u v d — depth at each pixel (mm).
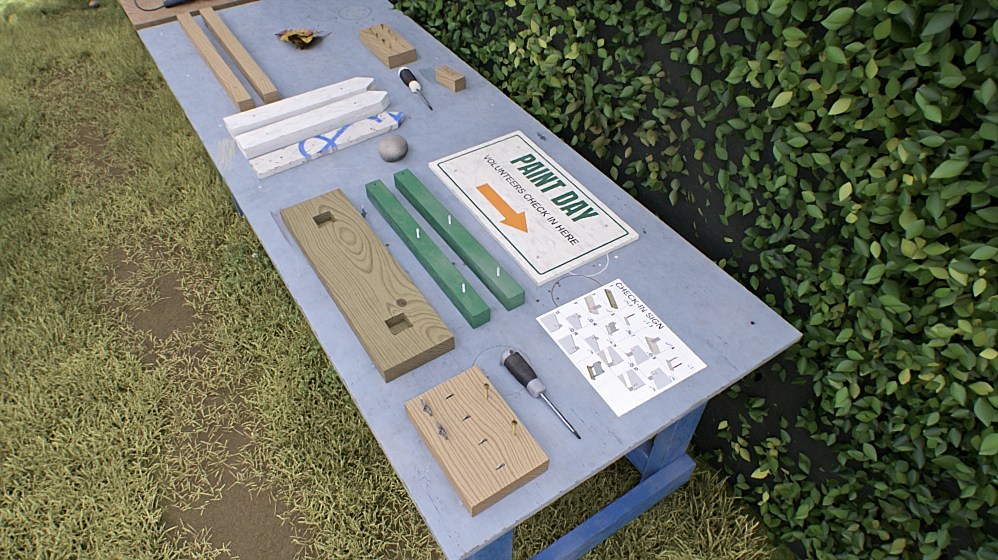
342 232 1328
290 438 1839
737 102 1152
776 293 1321
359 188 1486
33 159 2738
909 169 957
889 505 1259
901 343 1048
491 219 1395
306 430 1858
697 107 1297
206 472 1802
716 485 1700
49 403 1930
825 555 1482
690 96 1301
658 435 1471
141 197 2561
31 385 1933
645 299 1253
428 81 1810
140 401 1916
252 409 1940
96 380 1989
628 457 1650
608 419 1072
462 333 1196
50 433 1871
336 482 1754
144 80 3241
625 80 1439
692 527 1678
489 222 1388
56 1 3783
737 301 1250
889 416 1171
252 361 2061
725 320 1217
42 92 3164
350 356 1161
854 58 986
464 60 1990
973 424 1030
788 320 1297
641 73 1394
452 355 1162
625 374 1133
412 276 1296
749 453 1621
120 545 1646
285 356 2047
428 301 1250
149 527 1696
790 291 1287
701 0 1183
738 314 1227
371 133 1614
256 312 2163
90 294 2250
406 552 1652
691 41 1236
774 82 1123
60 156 2807
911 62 887
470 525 951
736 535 1642
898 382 1148
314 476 1737
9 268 2316
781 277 1245
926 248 932
